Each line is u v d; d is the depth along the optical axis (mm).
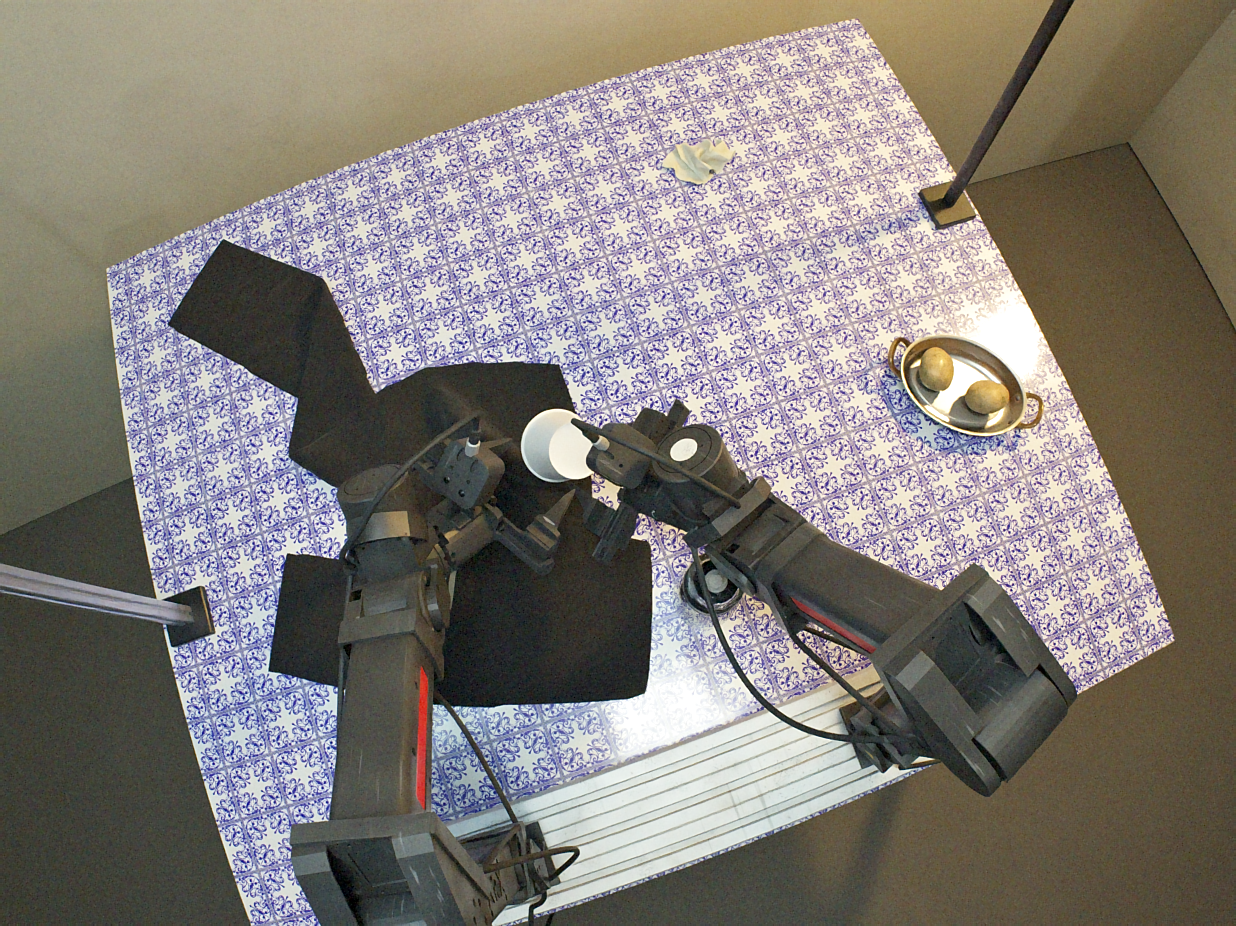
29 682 1748
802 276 1021
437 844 435
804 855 1652
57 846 1650
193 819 1675
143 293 1033
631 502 790
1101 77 1669
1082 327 1937
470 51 1063
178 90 911
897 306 1010
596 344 1001
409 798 464
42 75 784
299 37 920
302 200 1061
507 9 1013
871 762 834
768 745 847
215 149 1038
